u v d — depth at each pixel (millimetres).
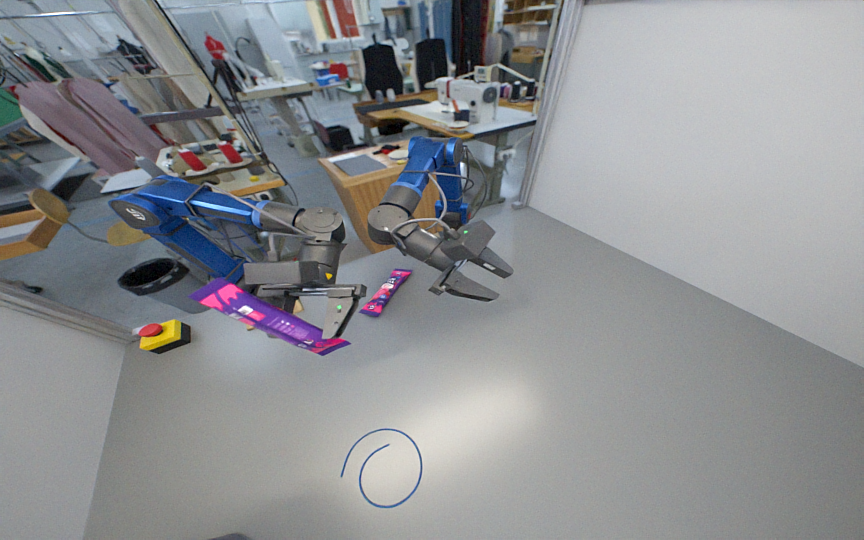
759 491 401
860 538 360
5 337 474
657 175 628
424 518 404
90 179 3527
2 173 2927
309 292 393
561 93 706
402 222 399
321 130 1927
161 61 1670
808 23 377
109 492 454
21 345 487
